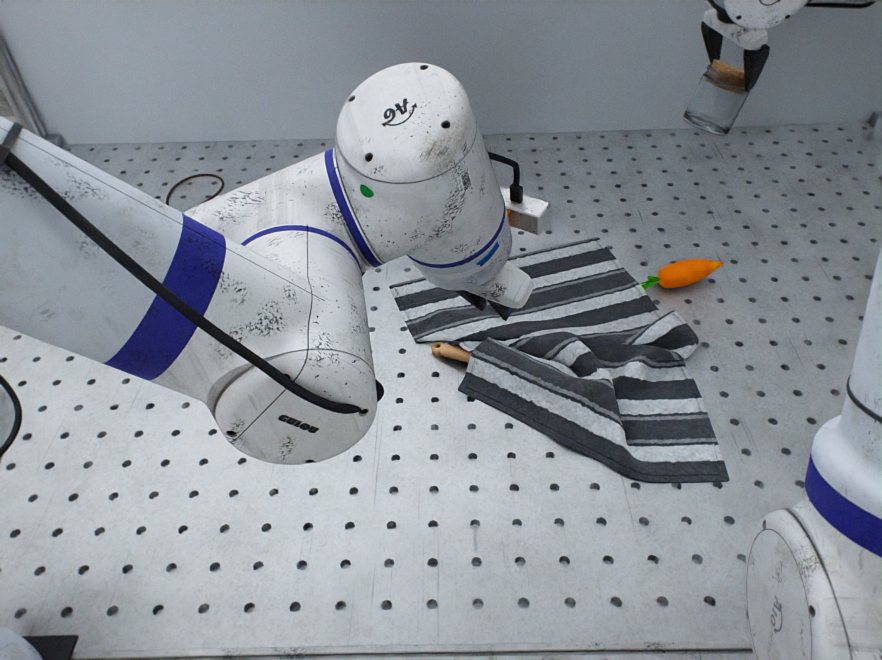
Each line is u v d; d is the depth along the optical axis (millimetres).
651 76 1485
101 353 383
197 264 388
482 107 1531
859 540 473
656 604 785
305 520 874
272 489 910
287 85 1497
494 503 884
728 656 724
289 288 428
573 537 847
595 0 1381
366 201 518
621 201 1379
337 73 1479
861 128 1542
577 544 840
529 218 683
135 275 348
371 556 837
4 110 1614
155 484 920
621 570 815
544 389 969
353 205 520
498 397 1003
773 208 1333
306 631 774
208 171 1492
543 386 970
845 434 498
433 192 499
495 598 795
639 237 1280
